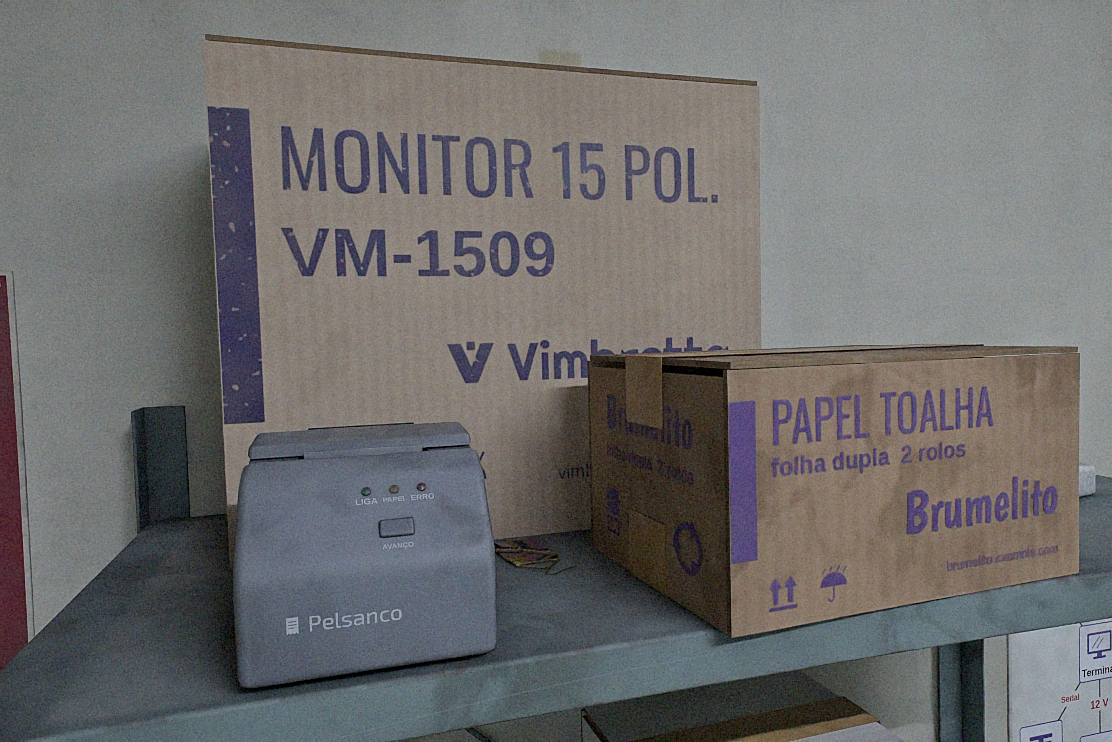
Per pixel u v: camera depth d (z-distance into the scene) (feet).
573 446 1.925
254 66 1.670
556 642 1.243
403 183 1.771
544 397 1.896
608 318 1.937
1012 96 3.077
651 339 1.975
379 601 1.107
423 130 1.781
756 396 1.244
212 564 1.733
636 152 1.941
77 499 2.166
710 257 2.015
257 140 1.677
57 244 2.125
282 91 1.688
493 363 1.854
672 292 1.987
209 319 2.244
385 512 1.152
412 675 1.140
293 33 2.279
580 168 1.898
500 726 2.562
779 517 1.269
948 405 1.394
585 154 1.899
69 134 2.123
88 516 2.176
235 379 1.683
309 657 1.088
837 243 2.869
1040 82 3.114
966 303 3.057
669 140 1.966
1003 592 1.460
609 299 1.936
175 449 2.199
